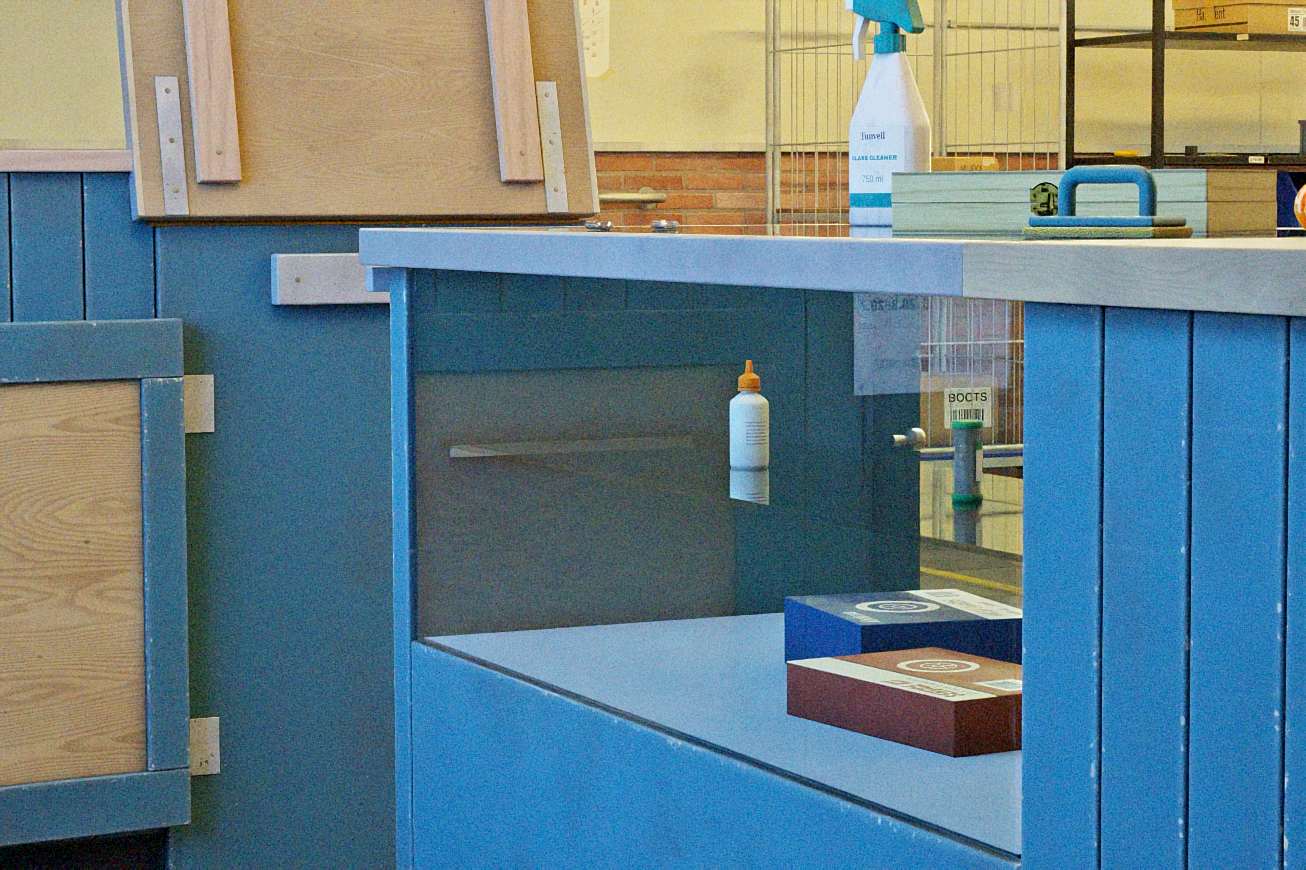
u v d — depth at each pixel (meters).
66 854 4.175
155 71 4.146
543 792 2.981
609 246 2.698
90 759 4.109
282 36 4.231
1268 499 1.894
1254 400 1.904
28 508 4.041
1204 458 1.955
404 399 3.291
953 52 10.381
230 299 4.198
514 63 4.354
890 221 3.283
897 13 3.279
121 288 4.144
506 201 4.335
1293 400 1.867
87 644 4.096
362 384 4.289
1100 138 10.658
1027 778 2.164
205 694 4.223
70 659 4.085
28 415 4.032
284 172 4.201
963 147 10.228
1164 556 1.999
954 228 2.634
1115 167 2.315
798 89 10.137
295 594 4.269
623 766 2.804
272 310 4.225
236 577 4.230
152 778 4.146
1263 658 1.905
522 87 4.353
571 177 4.383
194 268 4.173
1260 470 1.901
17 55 9.019
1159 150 9.764
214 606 4.219
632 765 2.786
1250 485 1.911
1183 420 1.973
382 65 4.287
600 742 2.850
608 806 2.839
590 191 4.393
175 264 4.161
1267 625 1.900
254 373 4.220
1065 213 2.341
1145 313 2.008
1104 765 2.073
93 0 9.104
